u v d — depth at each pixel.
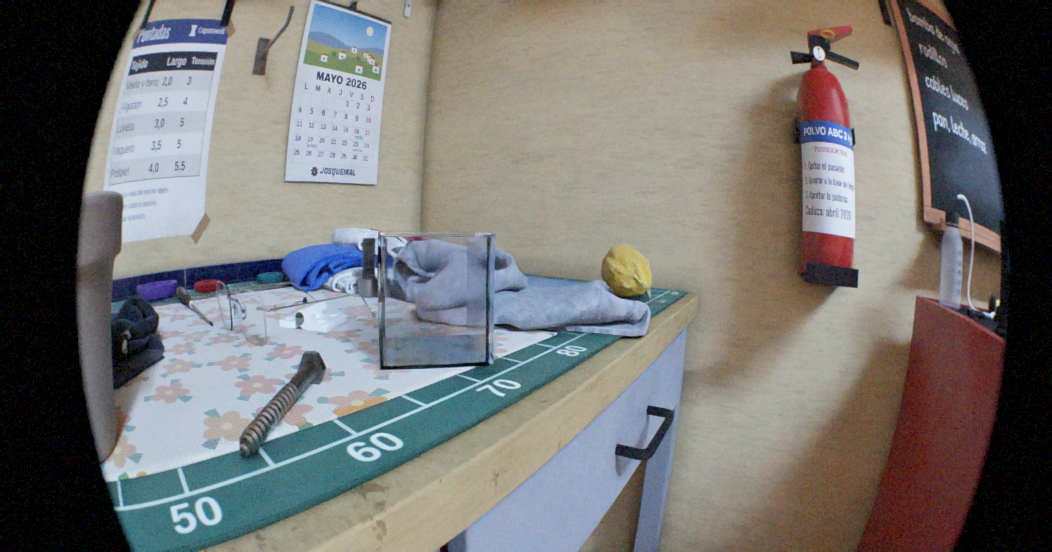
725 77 0.678
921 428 0.365
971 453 0.163
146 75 0.328
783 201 0.648
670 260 0.768
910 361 0.467
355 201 0.885
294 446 0.155
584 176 0.842
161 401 0.142
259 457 0.138
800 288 0.642
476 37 0.952
